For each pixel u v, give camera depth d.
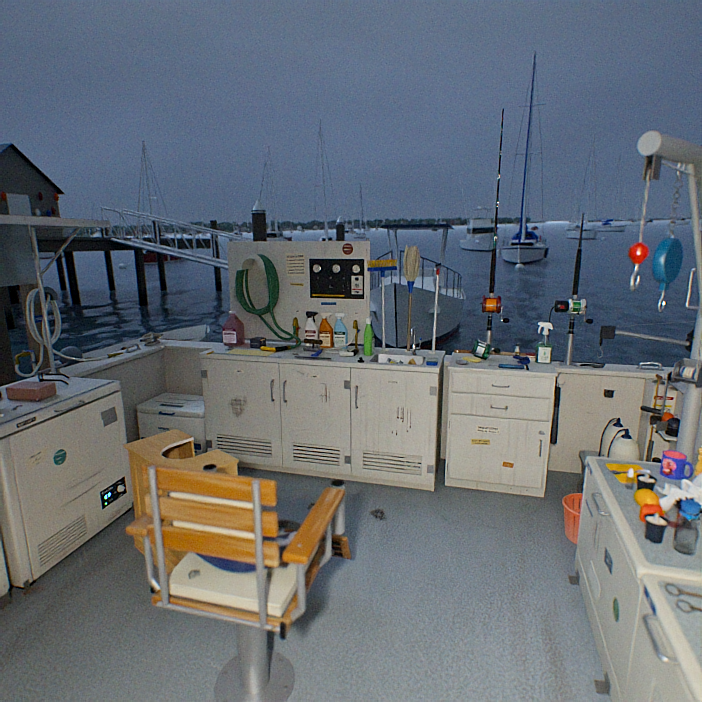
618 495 1.980
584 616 2.164
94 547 2.666
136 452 2.438
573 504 2.828
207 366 3.468
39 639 2.049
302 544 1.455
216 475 1.410
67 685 1.836
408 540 2.719
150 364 4.029
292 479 3.422
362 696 1.787
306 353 3.455
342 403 3.260
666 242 1.863
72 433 2.538
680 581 1.481
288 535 1.712
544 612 2.188
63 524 2.514
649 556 1.597
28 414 2.304
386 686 1.827
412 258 3.339
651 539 1.668
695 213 1.980
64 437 2.490
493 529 2.820
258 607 1.505
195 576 1.610
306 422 3.361
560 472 3.512
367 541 2.711
